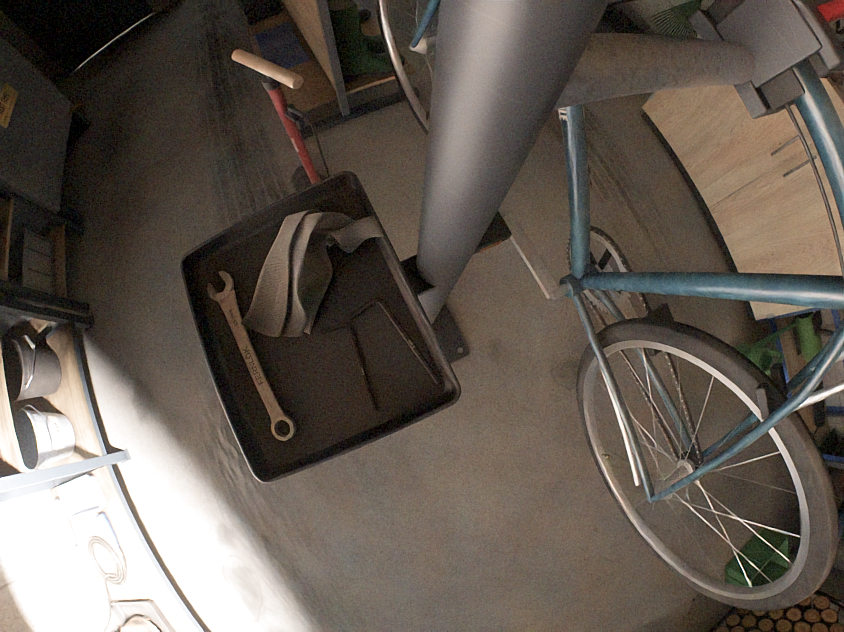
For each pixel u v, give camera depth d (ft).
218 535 3.265
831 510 0.450
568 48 0.226
